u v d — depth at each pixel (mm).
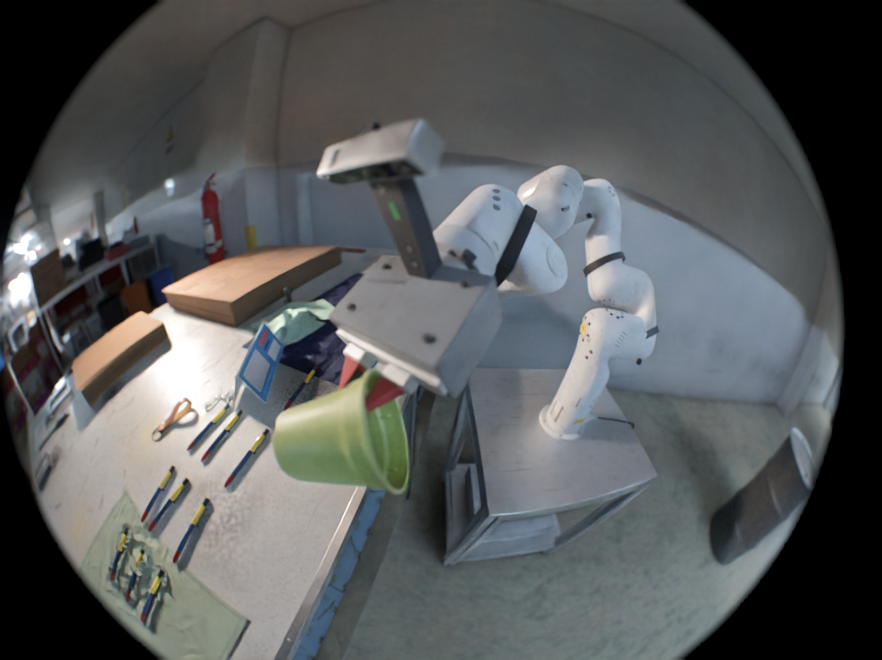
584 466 449
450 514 826
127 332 482
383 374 193
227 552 187
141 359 477
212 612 94
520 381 707
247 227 1388
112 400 319
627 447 474
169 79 664
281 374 521
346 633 369
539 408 614
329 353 600
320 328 697
